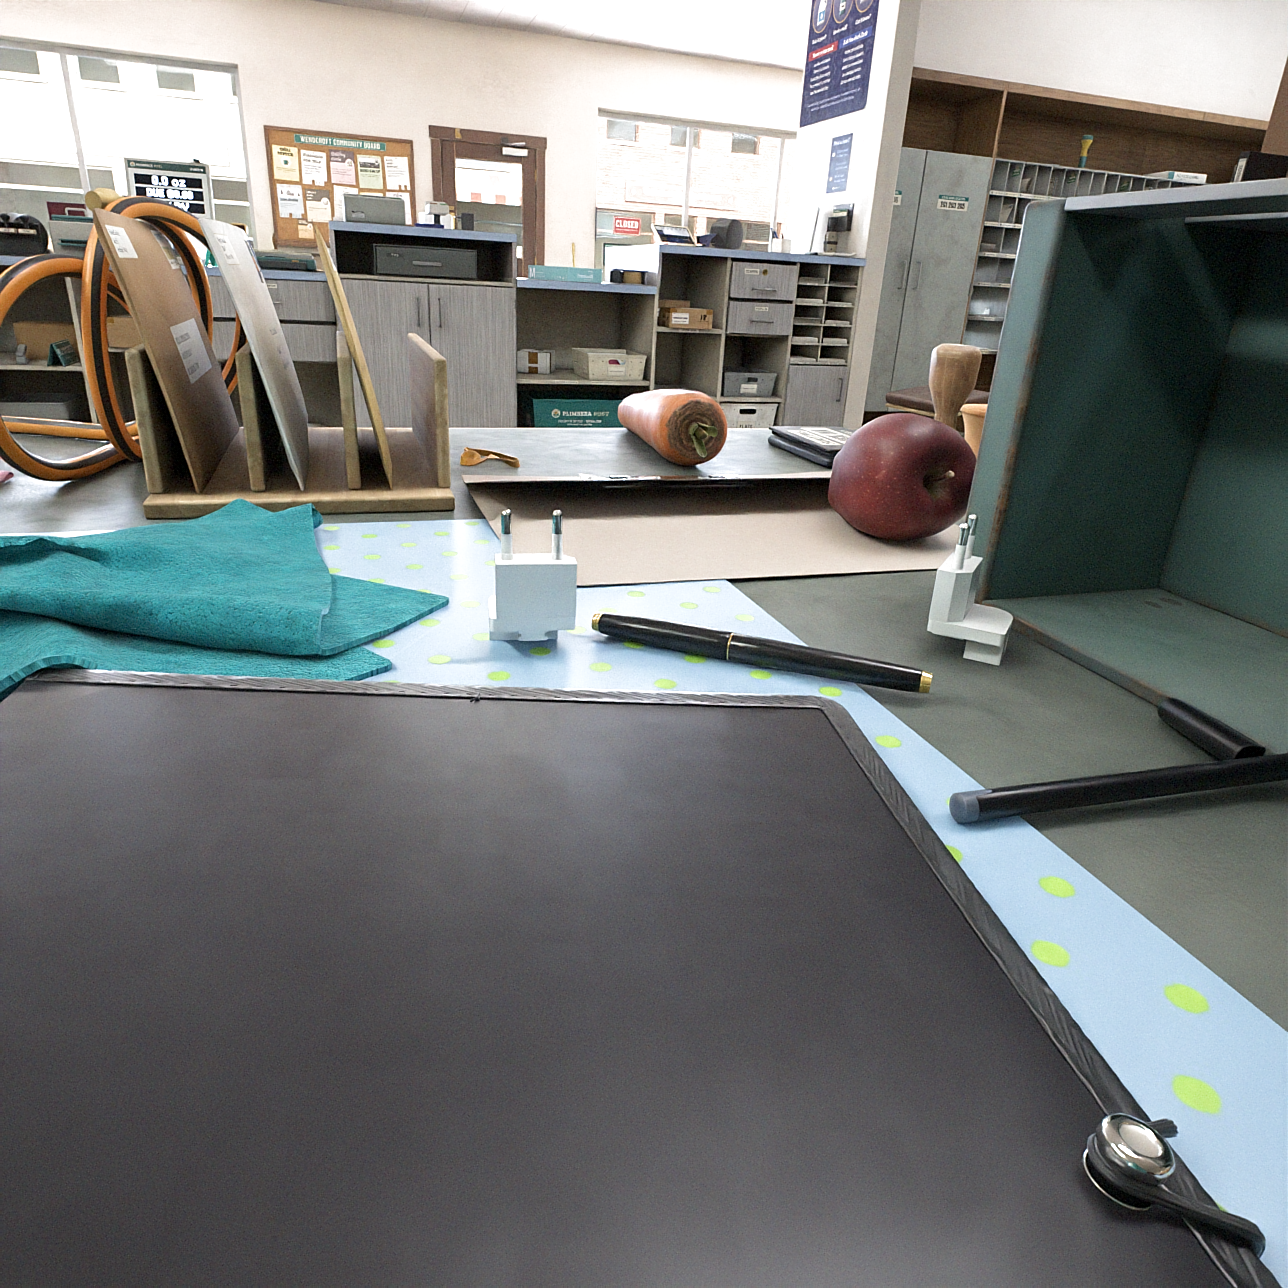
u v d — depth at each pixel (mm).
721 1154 134
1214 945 209
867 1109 145
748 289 4205
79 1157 120
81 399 3951
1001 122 5225
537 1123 134
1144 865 237
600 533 507
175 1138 124
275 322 630
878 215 4290
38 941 154
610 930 177
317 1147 126
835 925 188
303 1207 118
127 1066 134
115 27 7260
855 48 4291
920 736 300
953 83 4662
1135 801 268
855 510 517
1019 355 386
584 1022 154
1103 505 423
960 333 5223
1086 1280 123
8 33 7067
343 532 484
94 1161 120
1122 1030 180
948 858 218
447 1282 112
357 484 541
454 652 340
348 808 203
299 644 317
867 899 198
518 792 219
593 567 445
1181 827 256
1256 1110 164
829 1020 163
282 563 409
